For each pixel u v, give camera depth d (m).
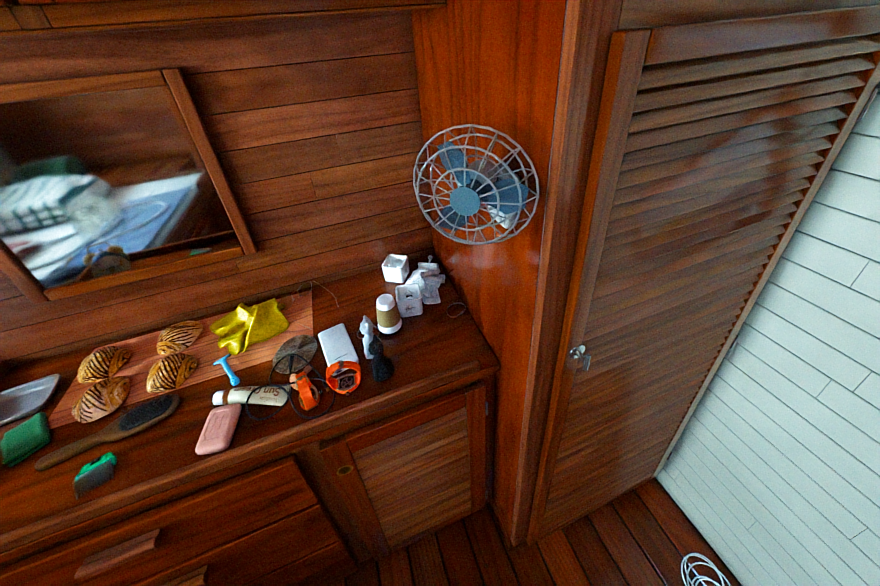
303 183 0.926
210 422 0.689
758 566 0.978
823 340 0.715
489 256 0.703
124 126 0.728
